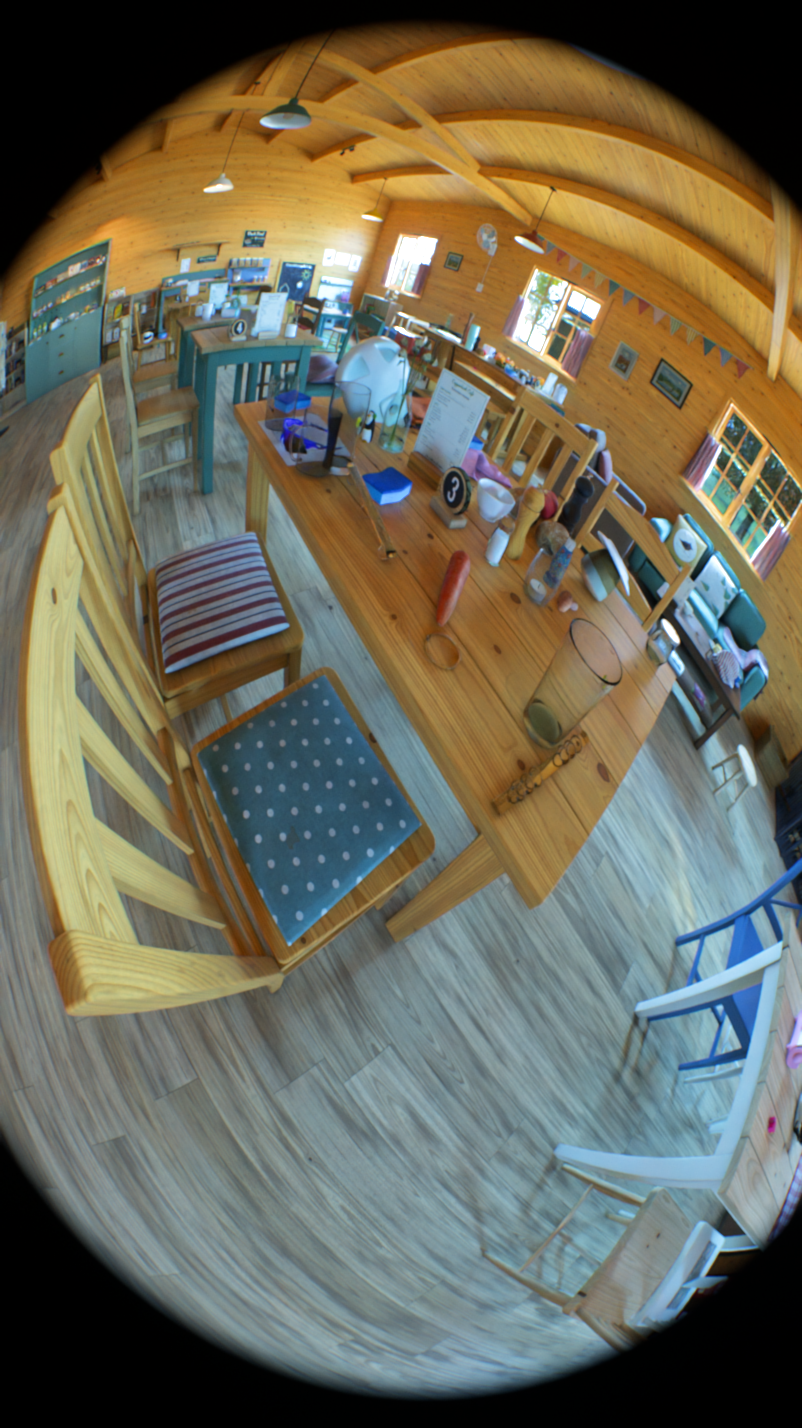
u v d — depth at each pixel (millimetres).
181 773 613
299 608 1496
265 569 863
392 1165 638
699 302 1735
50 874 95
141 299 2463
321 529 587
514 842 423
